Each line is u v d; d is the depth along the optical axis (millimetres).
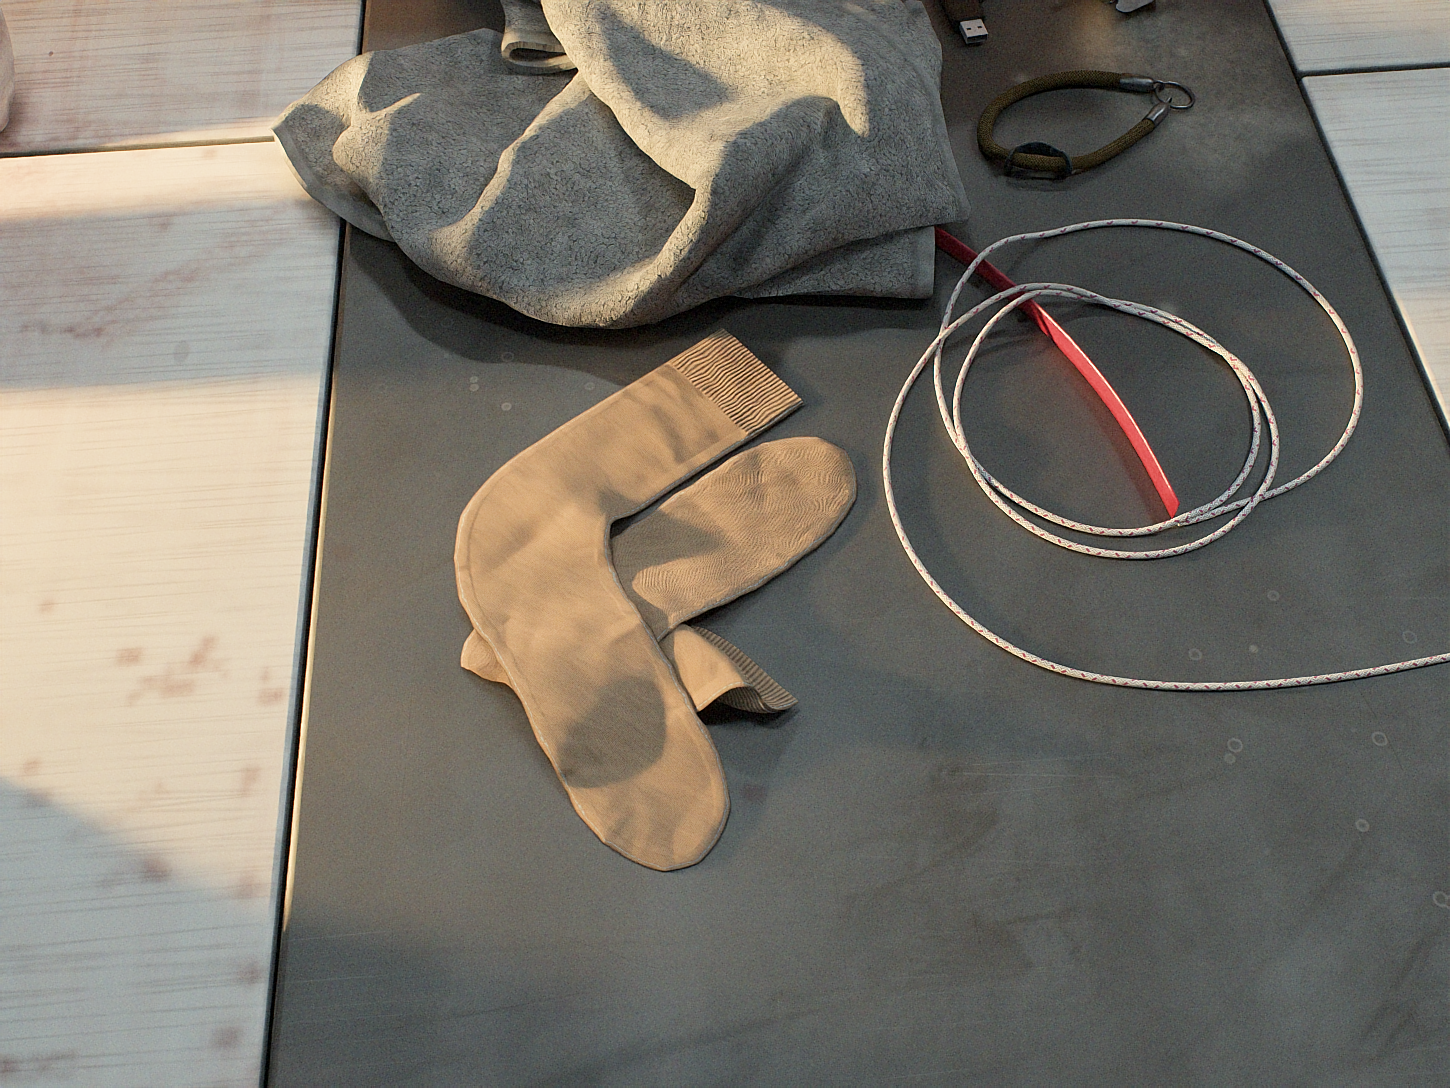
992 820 544
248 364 668
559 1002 511
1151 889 529
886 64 690
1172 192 717
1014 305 662
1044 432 640
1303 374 655
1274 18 789
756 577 598
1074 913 525
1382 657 578
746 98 714
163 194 727
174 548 615
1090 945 519
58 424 651
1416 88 754
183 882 537
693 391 652
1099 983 511
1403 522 612
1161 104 739
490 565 605
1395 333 667
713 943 521
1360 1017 504
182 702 576
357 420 650
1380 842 537
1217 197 715
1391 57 767
